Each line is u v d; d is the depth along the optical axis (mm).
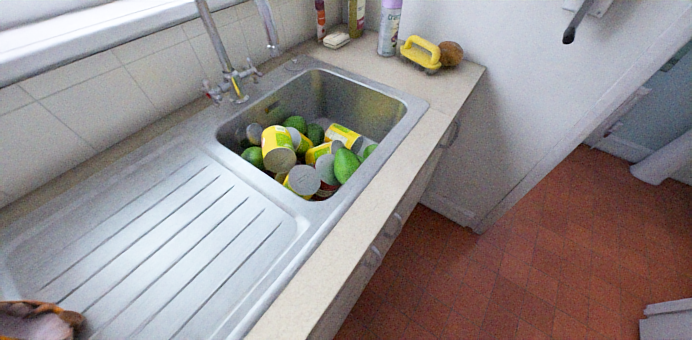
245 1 624
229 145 609
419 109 623
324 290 352
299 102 767
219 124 569
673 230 1412
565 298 1165
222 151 515
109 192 450
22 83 375
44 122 417
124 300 336
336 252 388
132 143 527
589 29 587
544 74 707
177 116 588
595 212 1483
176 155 513
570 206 1507
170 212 424
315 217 424
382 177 485
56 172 461
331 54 804
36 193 439
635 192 1589
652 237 1380
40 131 417
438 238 1356
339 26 956
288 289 351
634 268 1263
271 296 341
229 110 603
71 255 373
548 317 1112
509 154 951
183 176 479
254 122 651
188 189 460
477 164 1076
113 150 513
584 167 1722
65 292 339
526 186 985
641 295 1176
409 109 622
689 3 471
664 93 1439
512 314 1119
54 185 451
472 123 958
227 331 313
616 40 571
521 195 1031
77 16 442
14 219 404
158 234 401
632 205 1522
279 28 750
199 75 614
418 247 1321
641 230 1409
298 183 523
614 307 1140
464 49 794
